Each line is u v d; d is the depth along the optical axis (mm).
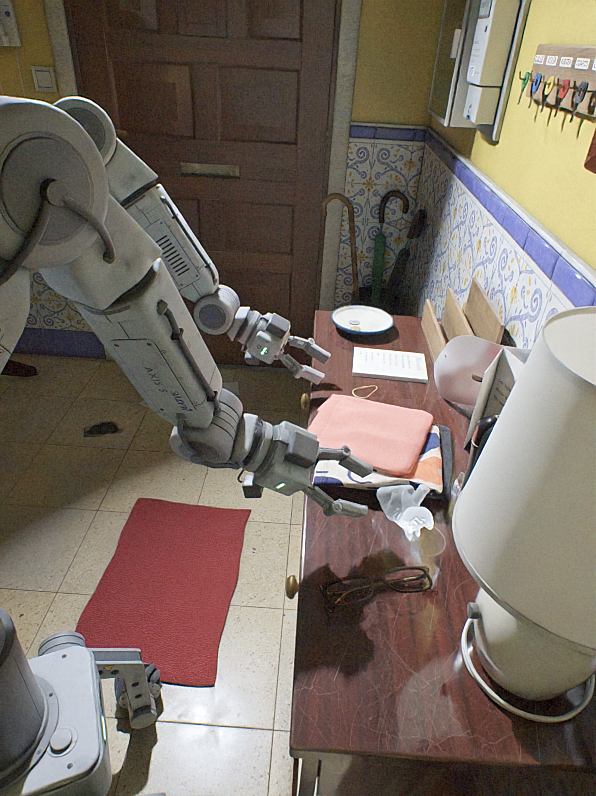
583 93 771
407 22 1880
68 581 1612
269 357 983
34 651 1428
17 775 837
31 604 1542
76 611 1531
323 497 662
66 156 338
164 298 471
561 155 904
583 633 403
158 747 1251
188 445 593
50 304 2544
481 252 1275
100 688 1029
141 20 1923
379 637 608
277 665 1427
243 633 1499
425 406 1001
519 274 1029
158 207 871
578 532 377
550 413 378
